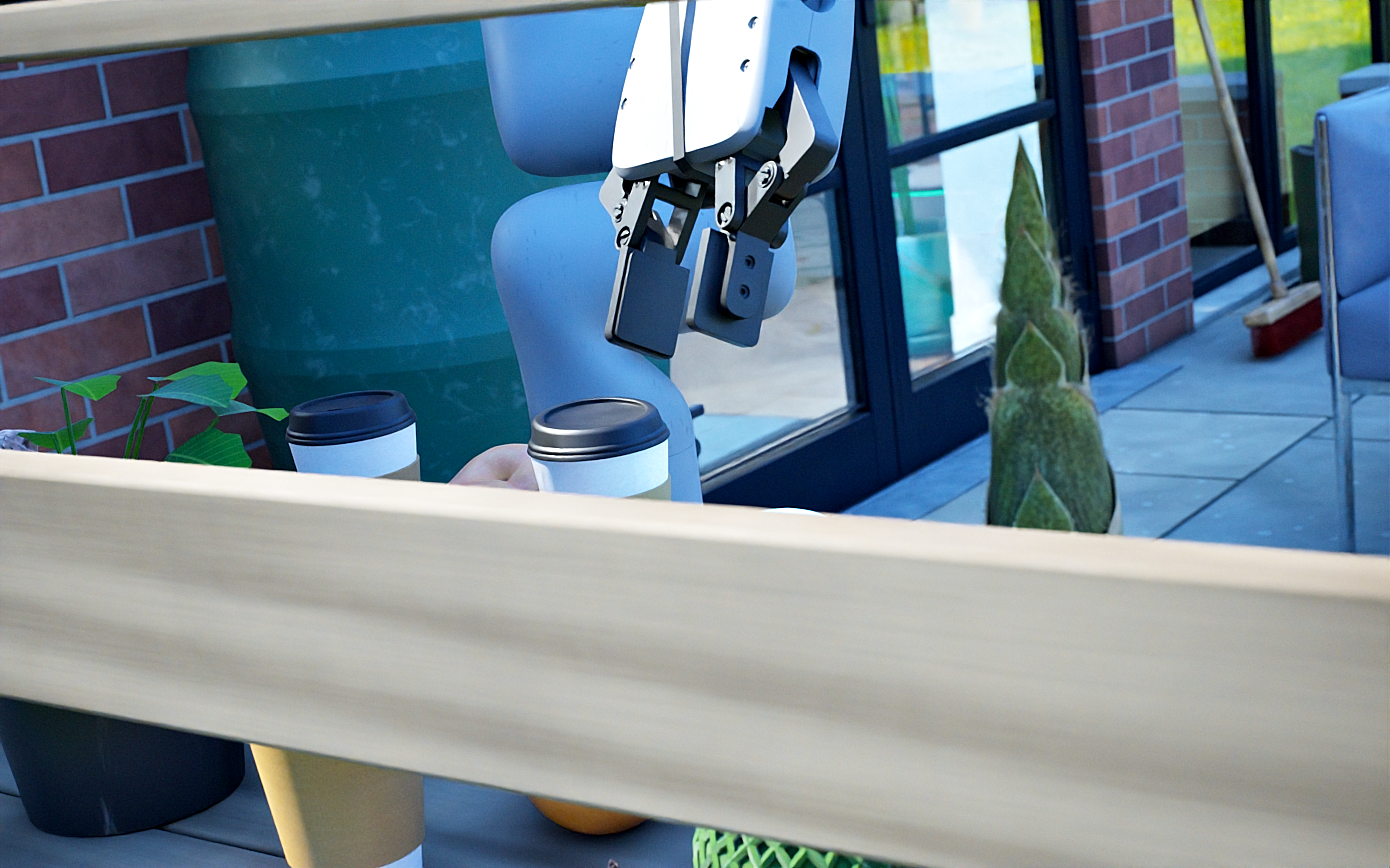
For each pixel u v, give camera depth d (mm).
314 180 2417
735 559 512
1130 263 4960
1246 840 452
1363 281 3399
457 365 2445
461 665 577
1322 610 428
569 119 1272
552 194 1259
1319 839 442
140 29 634
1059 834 479
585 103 1269
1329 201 3364
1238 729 446
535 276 1237
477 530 560
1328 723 434
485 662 571
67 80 2627
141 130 2719
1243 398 4569
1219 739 449
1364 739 430
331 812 761
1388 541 3567
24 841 881
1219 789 453
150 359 2748
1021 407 587
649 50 906
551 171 1301
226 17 612
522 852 812
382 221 2411
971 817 492
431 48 2367
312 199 2425
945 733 490
